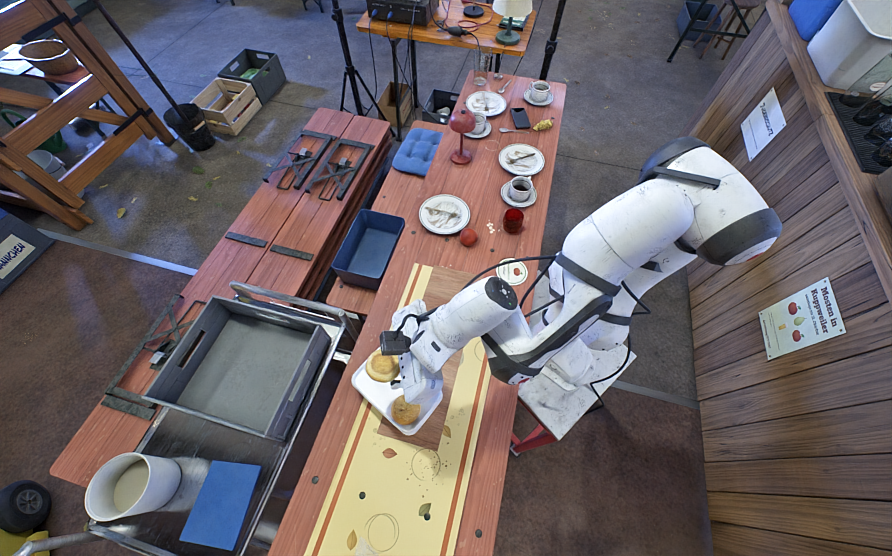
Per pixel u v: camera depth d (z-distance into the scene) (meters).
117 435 1.286
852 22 1.358
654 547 1.417
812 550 1.029
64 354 1.792
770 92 1.689
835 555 0.969
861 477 0.951
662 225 0.471
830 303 1.149
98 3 1.830
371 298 1.440
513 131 1.544
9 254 1.954
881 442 0.926
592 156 2.593
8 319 1.885
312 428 1.206
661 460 1.577
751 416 1.355
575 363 0.982
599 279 0.521
